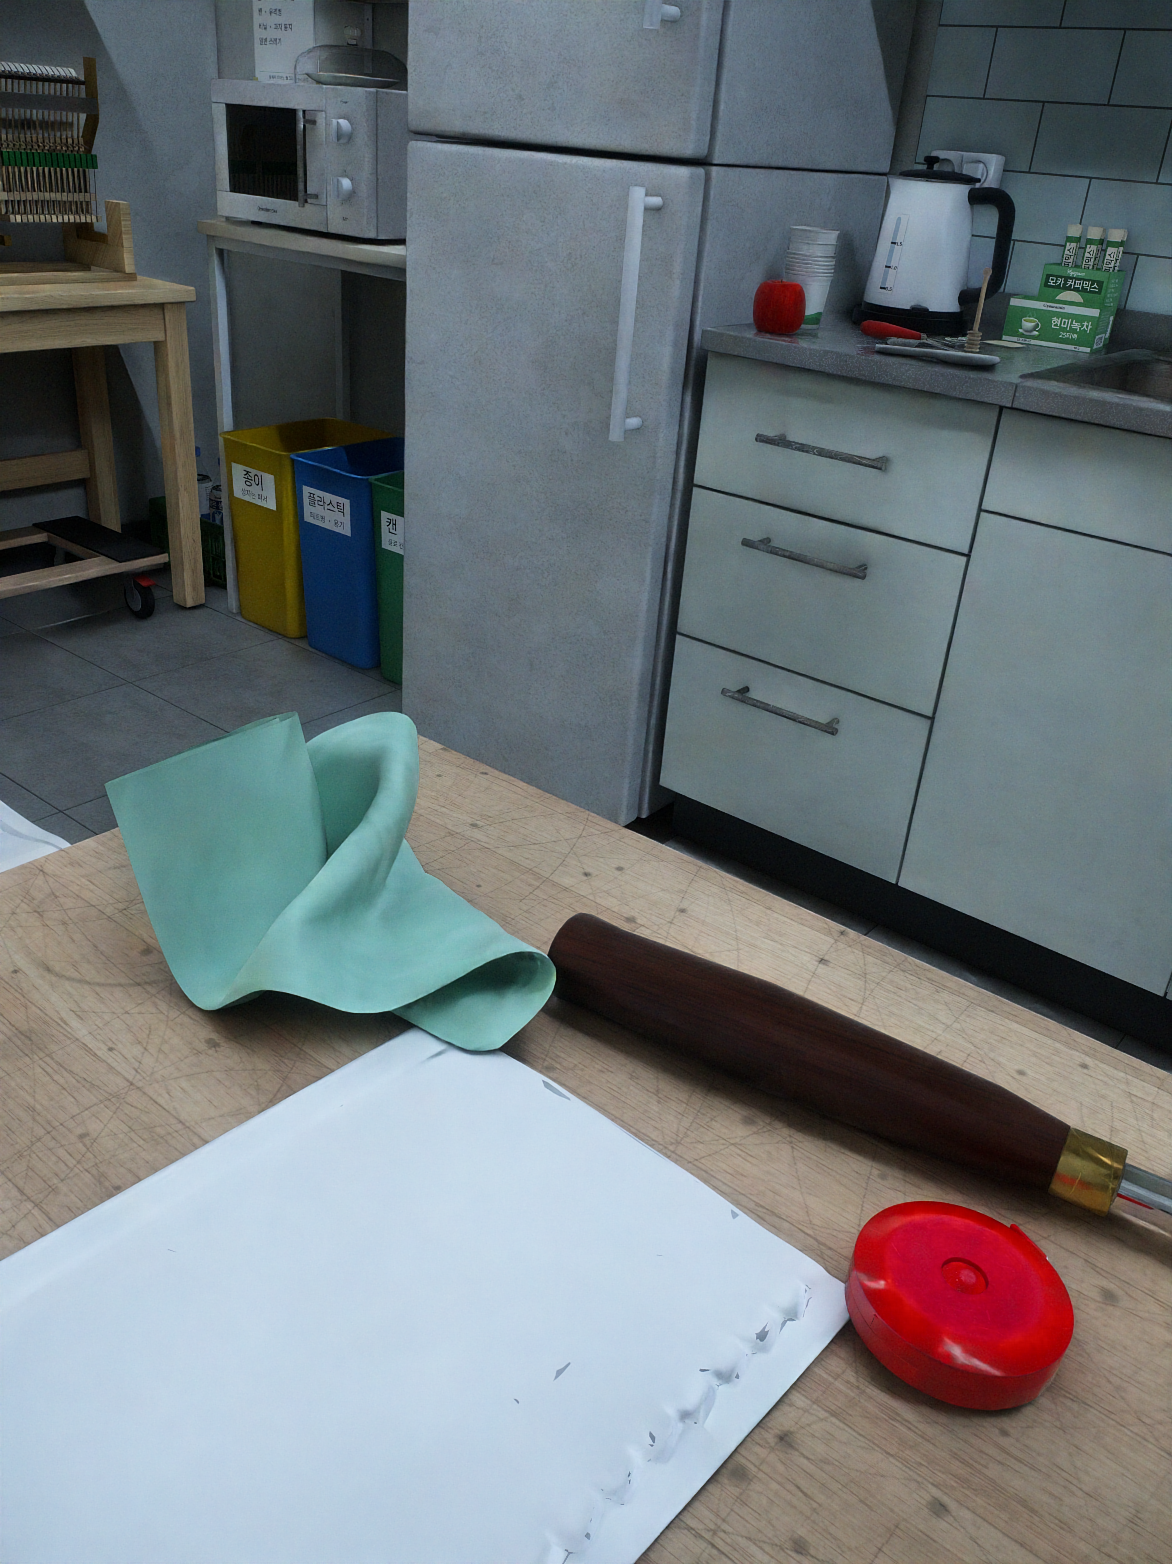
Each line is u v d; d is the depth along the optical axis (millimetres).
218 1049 372
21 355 2966
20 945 410
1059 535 1603
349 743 446
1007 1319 286
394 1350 271
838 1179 343
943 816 1835
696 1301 295
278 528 2839
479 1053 370
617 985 380
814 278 1839
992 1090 341
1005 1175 336
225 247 2679
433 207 2008
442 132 1952
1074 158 1970
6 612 2981
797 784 1980
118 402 3200
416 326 2111
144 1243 299
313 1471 246
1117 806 1667
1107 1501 265
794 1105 368
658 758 2196
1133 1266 323
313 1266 289
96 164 2702
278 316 3248
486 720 2309
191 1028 379
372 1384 263
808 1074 353
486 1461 253
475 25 1851
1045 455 1583
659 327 1816
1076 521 1584
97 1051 367
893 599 1776
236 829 401
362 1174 317
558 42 1773
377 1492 244
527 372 1994
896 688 1818
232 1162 330
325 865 399
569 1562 244
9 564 3107
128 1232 306
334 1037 380
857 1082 348
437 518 2224
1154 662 1579
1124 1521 262
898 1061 348
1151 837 1651
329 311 3125
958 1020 410
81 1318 276
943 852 1854
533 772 2274
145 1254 295
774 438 1768
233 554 3017
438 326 2081
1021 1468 271
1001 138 2027
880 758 1871
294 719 414
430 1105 345
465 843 488
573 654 2122
